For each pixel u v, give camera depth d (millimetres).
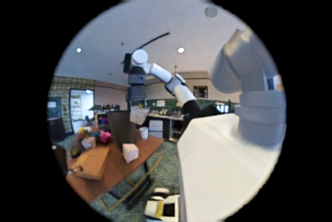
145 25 369
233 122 63
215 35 376
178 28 450
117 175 153
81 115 2195
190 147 70
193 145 68
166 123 1913
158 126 1489
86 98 2672
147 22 318
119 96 3203
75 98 1669
